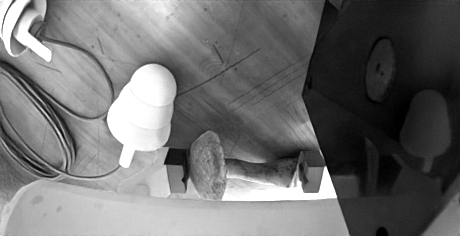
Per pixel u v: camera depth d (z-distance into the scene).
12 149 0.118
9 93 0.105
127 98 0.098
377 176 0.063
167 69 0.107
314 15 0.116
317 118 0.110
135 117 0.098
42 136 0.125
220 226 0.082
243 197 0.170
